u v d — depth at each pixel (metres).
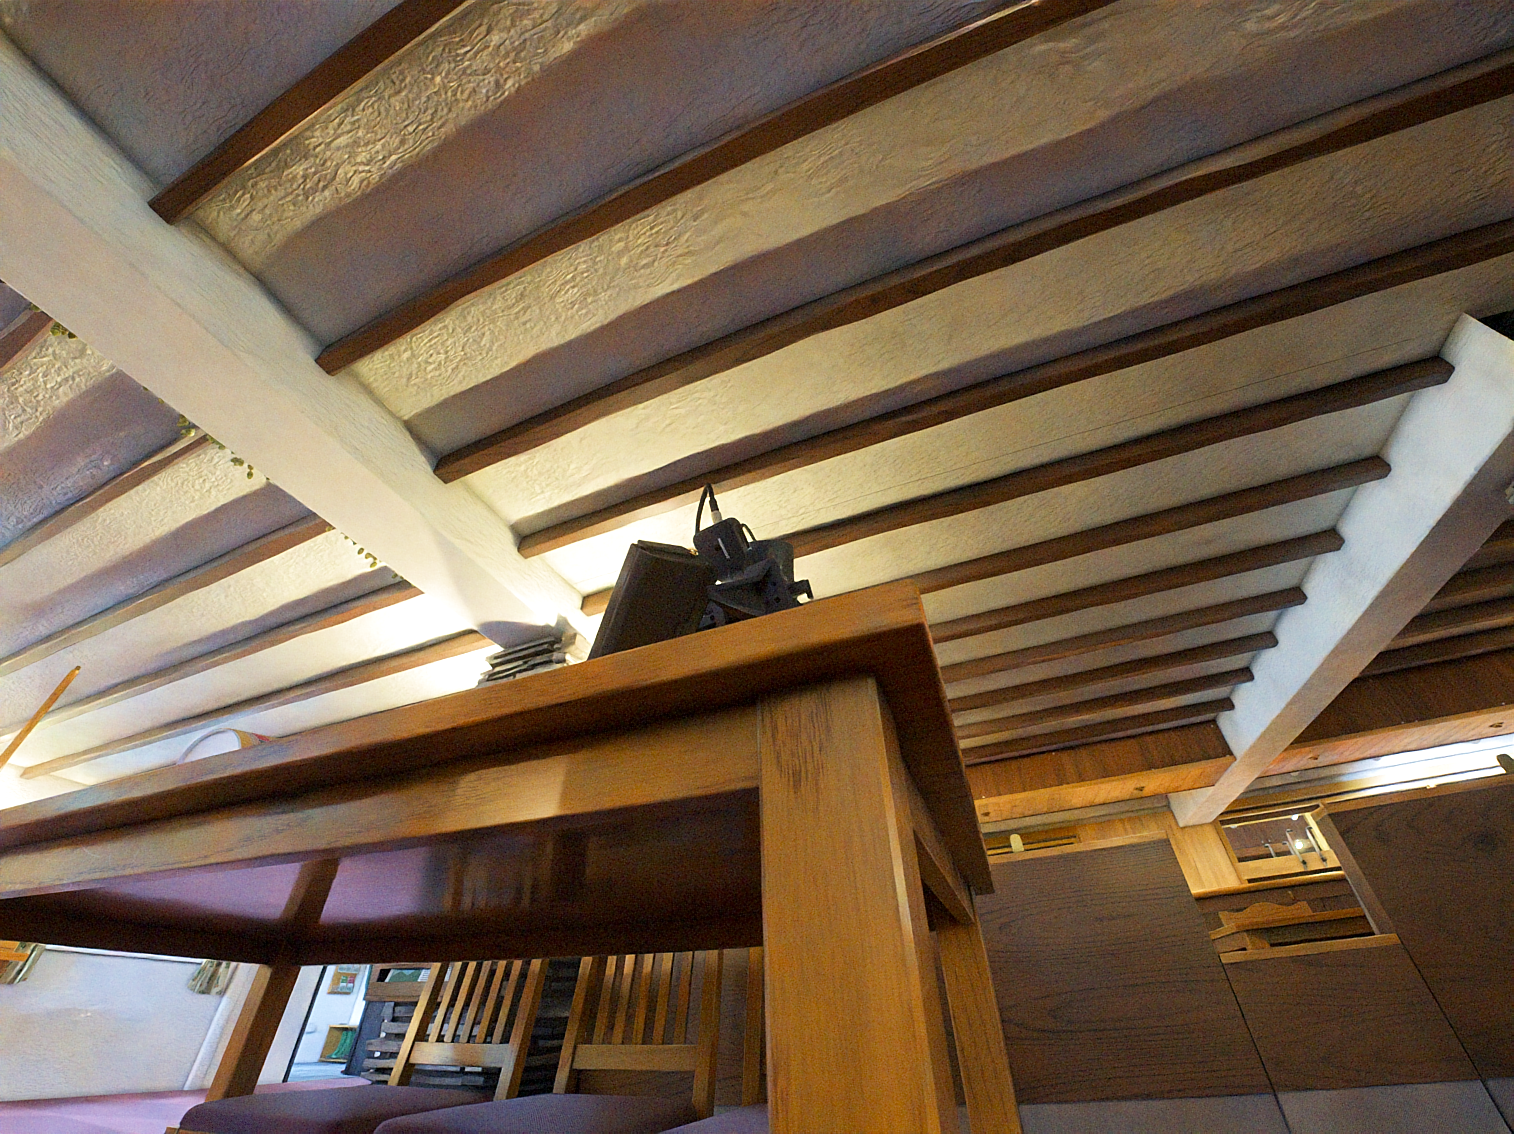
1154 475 2.082
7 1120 2.934
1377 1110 1.058
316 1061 7.490
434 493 1.850
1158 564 2.511
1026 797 4.155
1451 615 3.061
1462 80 1.084
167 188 1.170
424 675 3.070
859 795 0.226
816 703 0.258
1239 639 3.048
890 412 1.830
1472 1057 1.048
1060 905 1.485
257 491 1.981
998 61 1.129
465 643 2.710
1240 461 2.034
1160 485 2.125
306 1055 7.400
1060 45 1.107
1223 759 3.785
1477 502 1.779
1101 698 3.571
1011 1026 1.371
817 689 0.262
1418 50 1.100
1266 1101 1.128
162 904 0.750
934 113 1.202
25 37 1.002
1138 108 1.193
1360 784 4.805
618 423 1.834
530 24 1.057
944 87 1.165
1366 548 2.191
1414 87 1.126
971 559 2.445
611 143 1.227
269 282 1.417
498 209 1.321
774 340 1.546
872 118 1.208
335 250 1.366
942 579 2.437
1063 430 1.910
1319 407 1.753
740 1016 1.608
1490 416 1.572
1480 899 1.174
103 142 1.126
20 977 3.707
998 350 1.670
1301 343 1.654
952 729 0.318
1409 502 1.934
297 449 1.560
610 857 0.531
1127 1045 1.268
